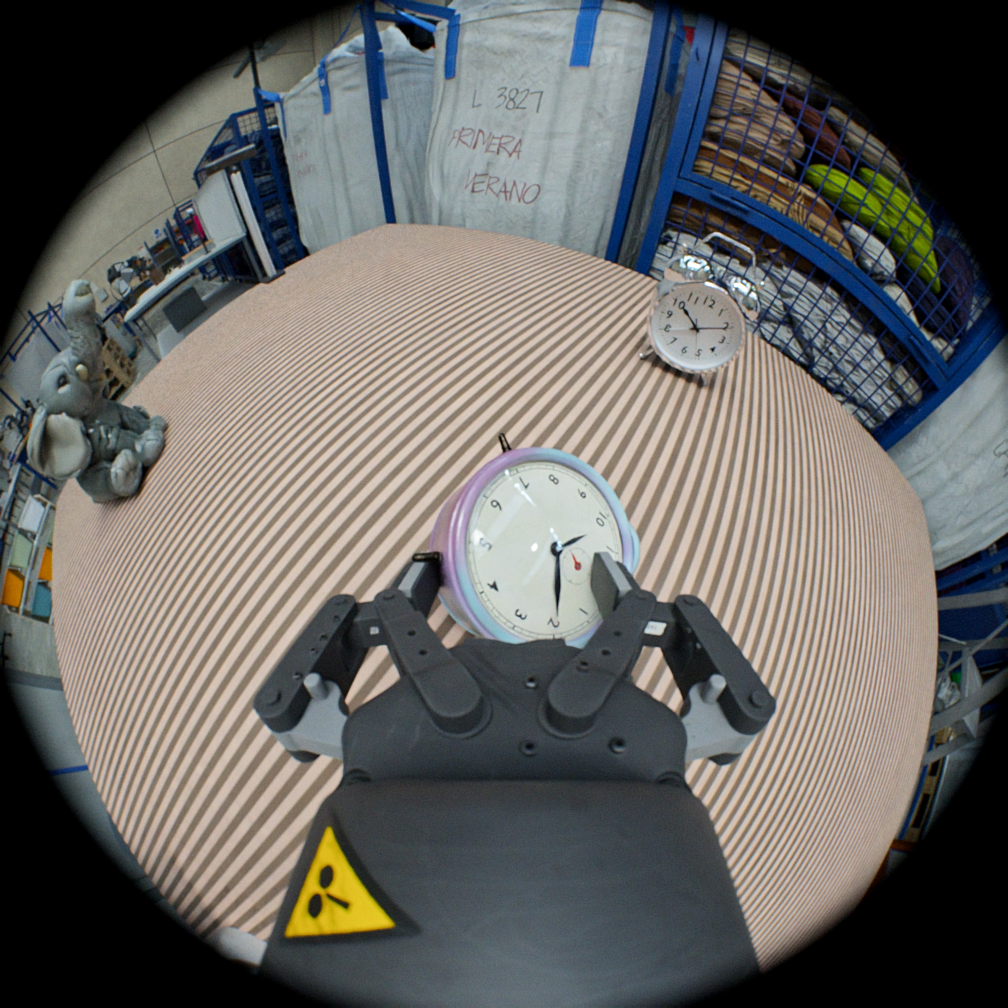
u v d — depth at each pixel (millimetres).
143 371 1638
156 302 3548
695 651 77
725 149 256
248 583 188
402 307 365
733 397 312
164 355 1293
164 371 344
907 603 182
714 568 211
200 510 213
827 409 344
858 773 97
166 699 126
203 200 941
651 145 456
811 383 376
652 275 648
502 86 352
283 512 218
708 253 502
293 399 279
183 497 218
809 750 129
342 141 645
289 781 124
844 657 165
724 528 228
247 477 232
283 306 401
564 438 260
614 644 73
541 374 298
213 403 283
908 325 204
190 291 1344
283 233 1362
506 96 385
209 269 2729
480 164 647
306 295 414
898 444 465
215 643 162
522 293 389
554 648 81
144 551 185
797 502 245
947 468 282
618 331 352
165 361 365
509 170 642
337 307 376
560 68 250
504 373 297
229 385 298
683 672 82
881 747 101
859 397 440
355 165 794
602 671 62
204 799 92
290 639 174
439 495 231
